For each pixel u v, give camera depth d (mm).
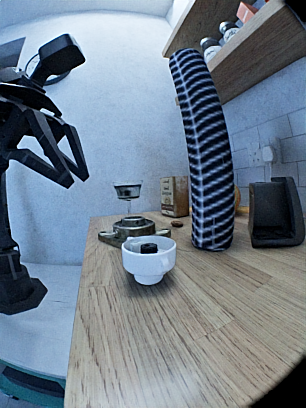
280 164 303
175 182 468
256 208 187
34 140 650
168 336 78
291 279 67
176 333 79
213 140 197
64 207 662
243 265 139
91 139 667
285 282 70
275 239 144
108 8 646
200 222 223
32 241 653
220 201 197
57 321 289
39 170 141
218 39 380
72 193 664
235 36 180
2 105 109
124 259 158
